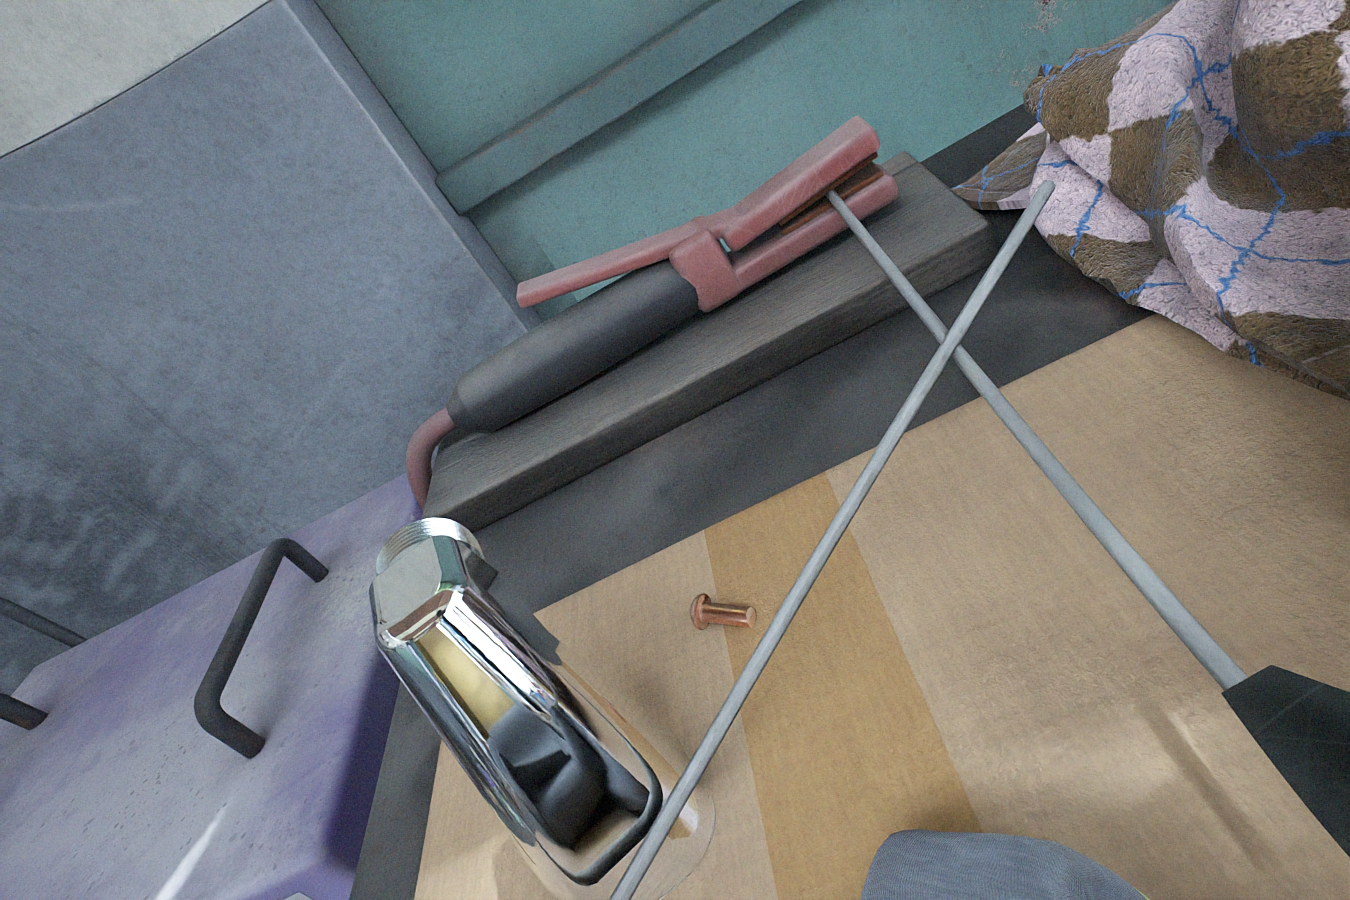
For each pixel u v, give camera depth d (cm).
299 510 76.3
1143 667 18.8
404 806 27.6
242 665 56.4
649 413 35.3
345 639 52.4
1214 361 23.9
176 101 57.3
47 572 77.3
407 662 18.1
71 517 74.4
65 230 61.3
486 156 63.9
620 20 61.8
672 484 33.1
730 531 28.6
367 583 56.2
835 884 18.6
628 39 62.5
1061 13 64.9
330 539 63.9
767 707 22.7
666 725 24.0
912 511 25.2
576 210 69.0
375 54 61.6
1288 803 16.1
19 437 69.8
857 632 23.0
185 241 62.3
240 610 51.9
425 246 64.0
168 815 48.2
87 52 55.7
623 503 33.9
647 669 25.9
